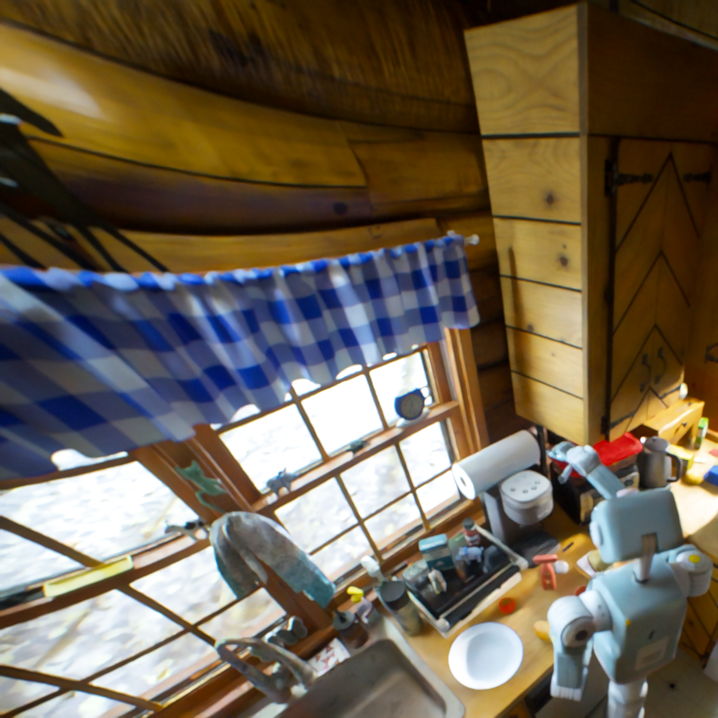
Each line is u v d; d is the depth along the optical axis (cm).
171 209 64.4
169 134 61.6
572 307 102.1
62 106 56.9
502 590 144.5
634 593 84.2
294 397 94.8
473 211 99.2
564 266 95.5
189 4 59.7
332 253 80.0
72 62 57.7
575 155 76.4
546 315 109.7
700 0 115.5
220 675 109.6
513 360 131.0
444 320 103.8
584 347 108.0
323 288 76.7
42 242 59.3
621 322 108.5
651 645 91.4
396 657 140.9
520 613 140.9
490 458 132.3
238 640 89.6
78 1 56.4
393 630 134.7
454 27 78.7
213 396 70.5
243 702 114.3
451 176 88.3
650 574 84.7
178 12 59.5
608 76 70.3
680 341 135.5
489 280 111.8
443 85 79.7
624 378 123.8
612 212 86.3
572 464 108.2
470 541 140.8
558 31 67.3
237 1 61.9
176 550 87.3
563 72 69.7
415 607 129.6
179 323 65.9
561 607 85.5
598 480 105.9
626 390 127.5
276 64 65.6
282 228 74.3
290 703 115.8
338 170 74.0
